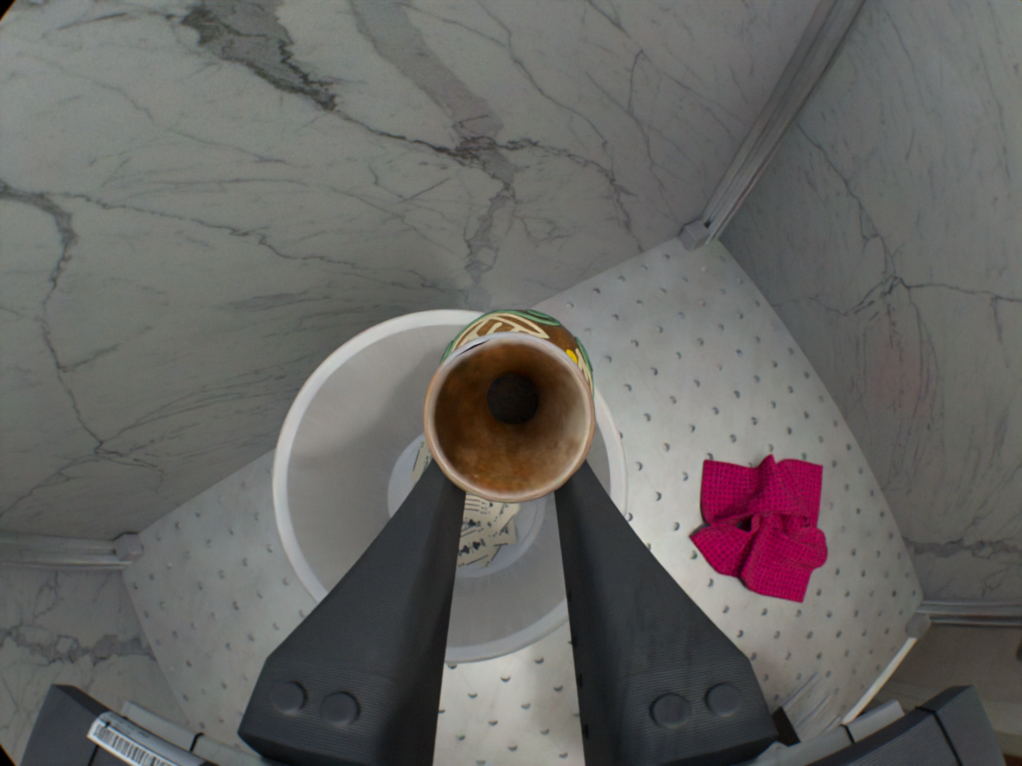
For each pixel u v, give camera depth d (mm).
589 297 661
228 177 201
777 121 434
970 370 348
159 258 210
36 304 151
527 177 370
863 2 228
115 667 333
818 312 583
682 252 702
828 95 367
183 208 196
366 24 168
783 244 585
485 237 423
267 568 506
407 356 388
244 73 152
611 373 623
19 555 244
